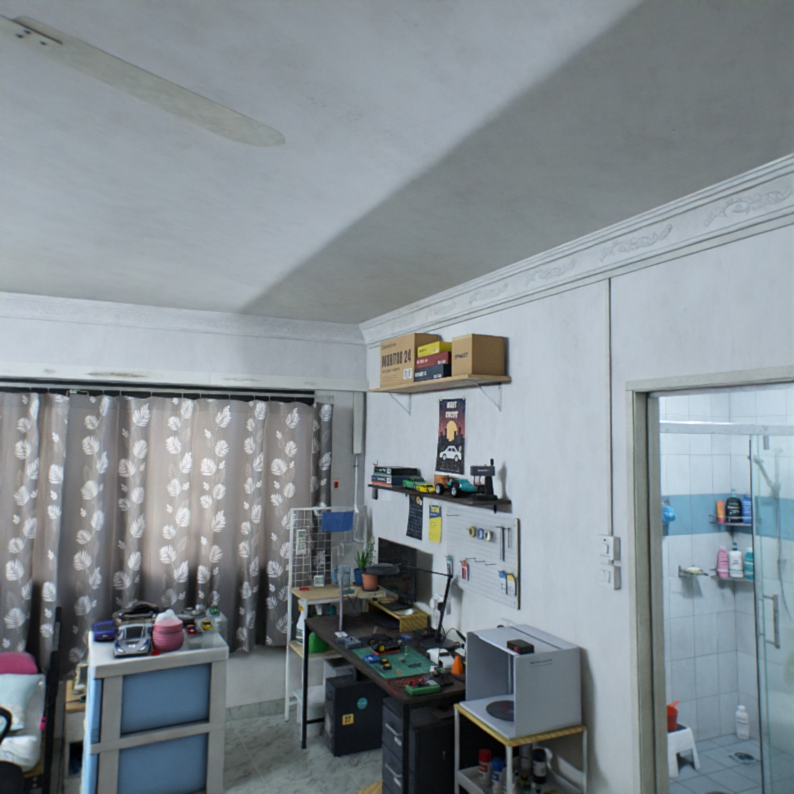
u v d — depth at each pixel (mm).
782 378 2030
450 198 2262
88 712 2188
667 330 2430
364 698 3977
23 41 947
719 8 1277
